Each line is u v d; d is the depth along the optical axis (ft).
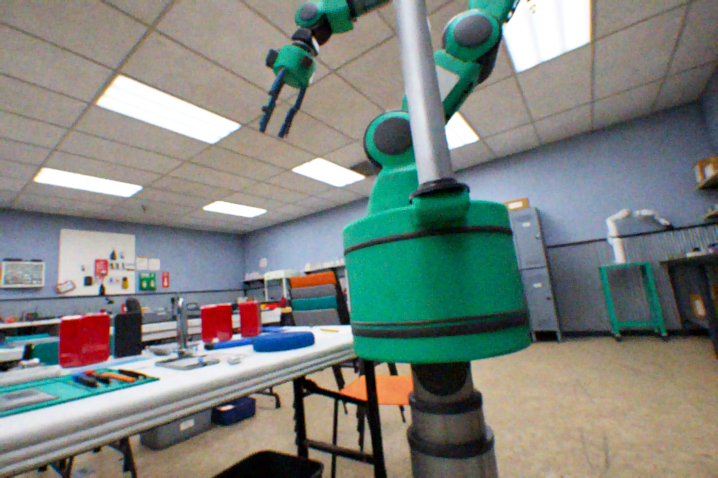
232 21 7.253
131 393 1.482
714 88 11.102
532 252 14.163
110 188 15.978
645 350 10.758
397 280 1.785
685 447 4.793
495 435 5.864
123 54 7.856
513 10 2.286
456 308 1.678
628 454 4.811
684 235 12.552
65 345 2.464
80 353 2.437
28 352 3.201
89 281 19.524
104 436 1.288
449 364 1.941
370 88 10.163
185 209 20.532
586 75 10.450
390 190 2.128
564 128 14.122
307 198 20.722
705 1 7.685
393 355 1.764
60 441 1.180
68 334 2.472
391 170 2.204
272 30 7.609
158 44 7.670
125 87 8.999
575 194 14.831
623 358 10.068
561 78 10.496
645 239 13.227
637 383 7.759
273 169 15.696
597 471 4.481
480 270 1.726
